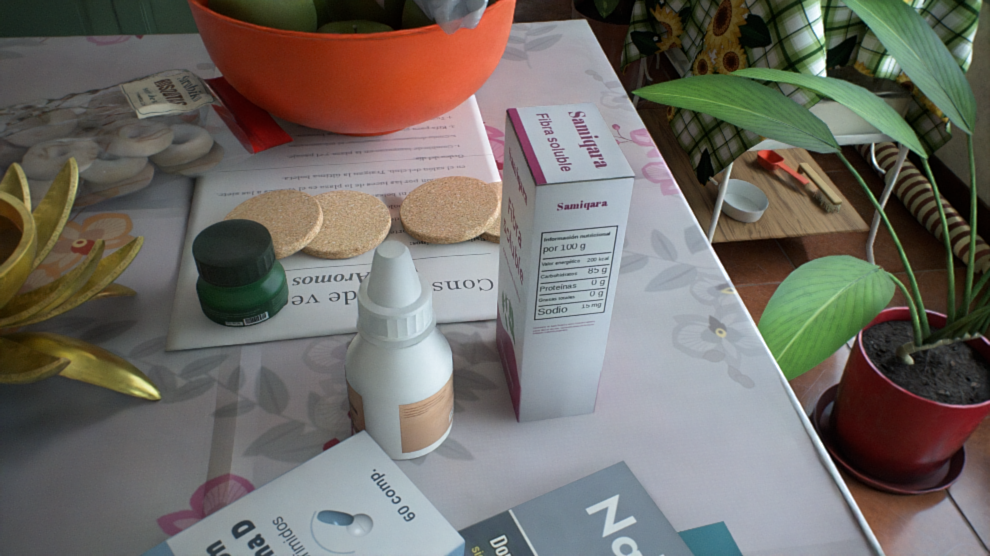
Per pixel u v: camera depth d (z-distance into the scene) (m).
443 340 0.391
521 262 0.369
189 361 0.450
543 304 0.370
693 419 0.429
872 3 1.065
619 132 0.641
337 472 0.342
